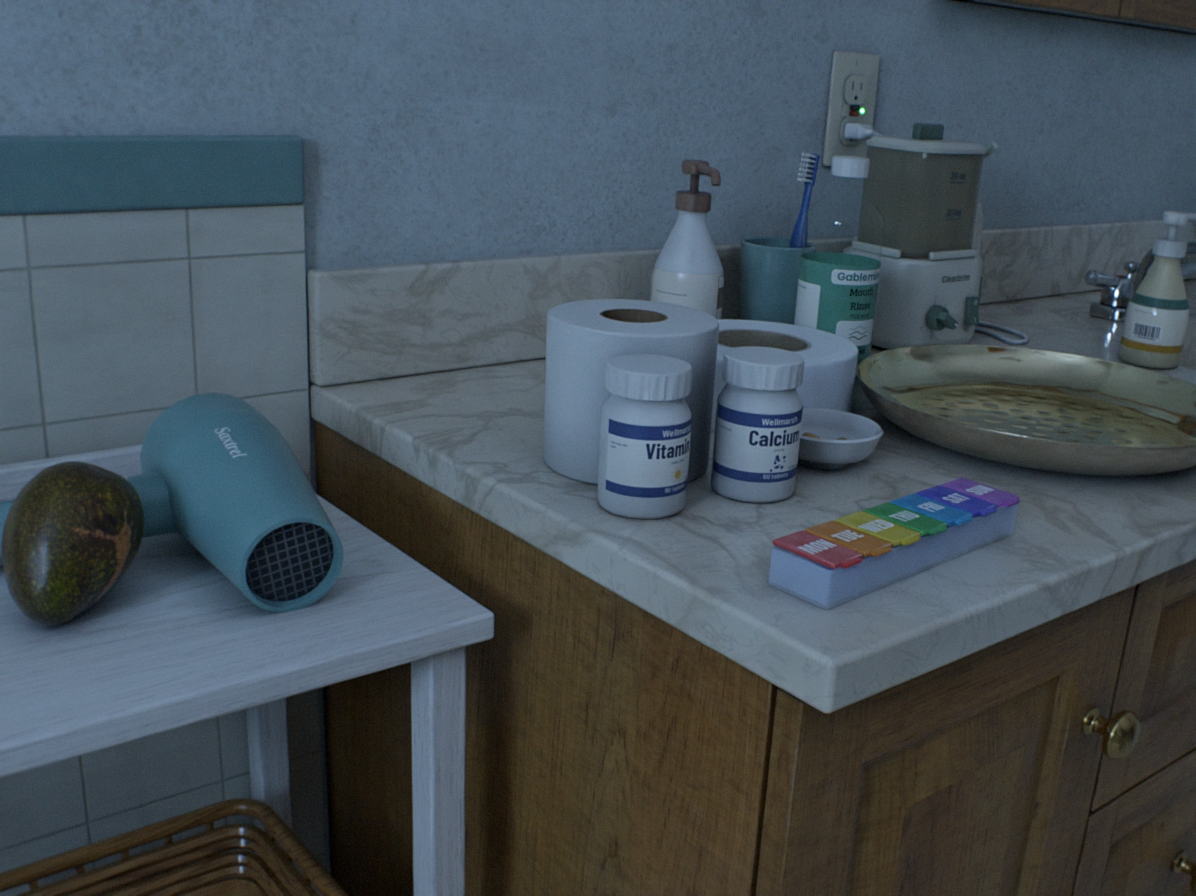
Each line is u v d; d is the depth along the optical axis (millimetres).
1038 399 1076
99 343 860
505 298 1056
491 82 1010
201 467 751
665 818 717
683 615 667
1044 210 1571
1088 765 858
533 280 1069
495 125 1024
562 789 798
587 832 784
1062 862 878
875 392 937
